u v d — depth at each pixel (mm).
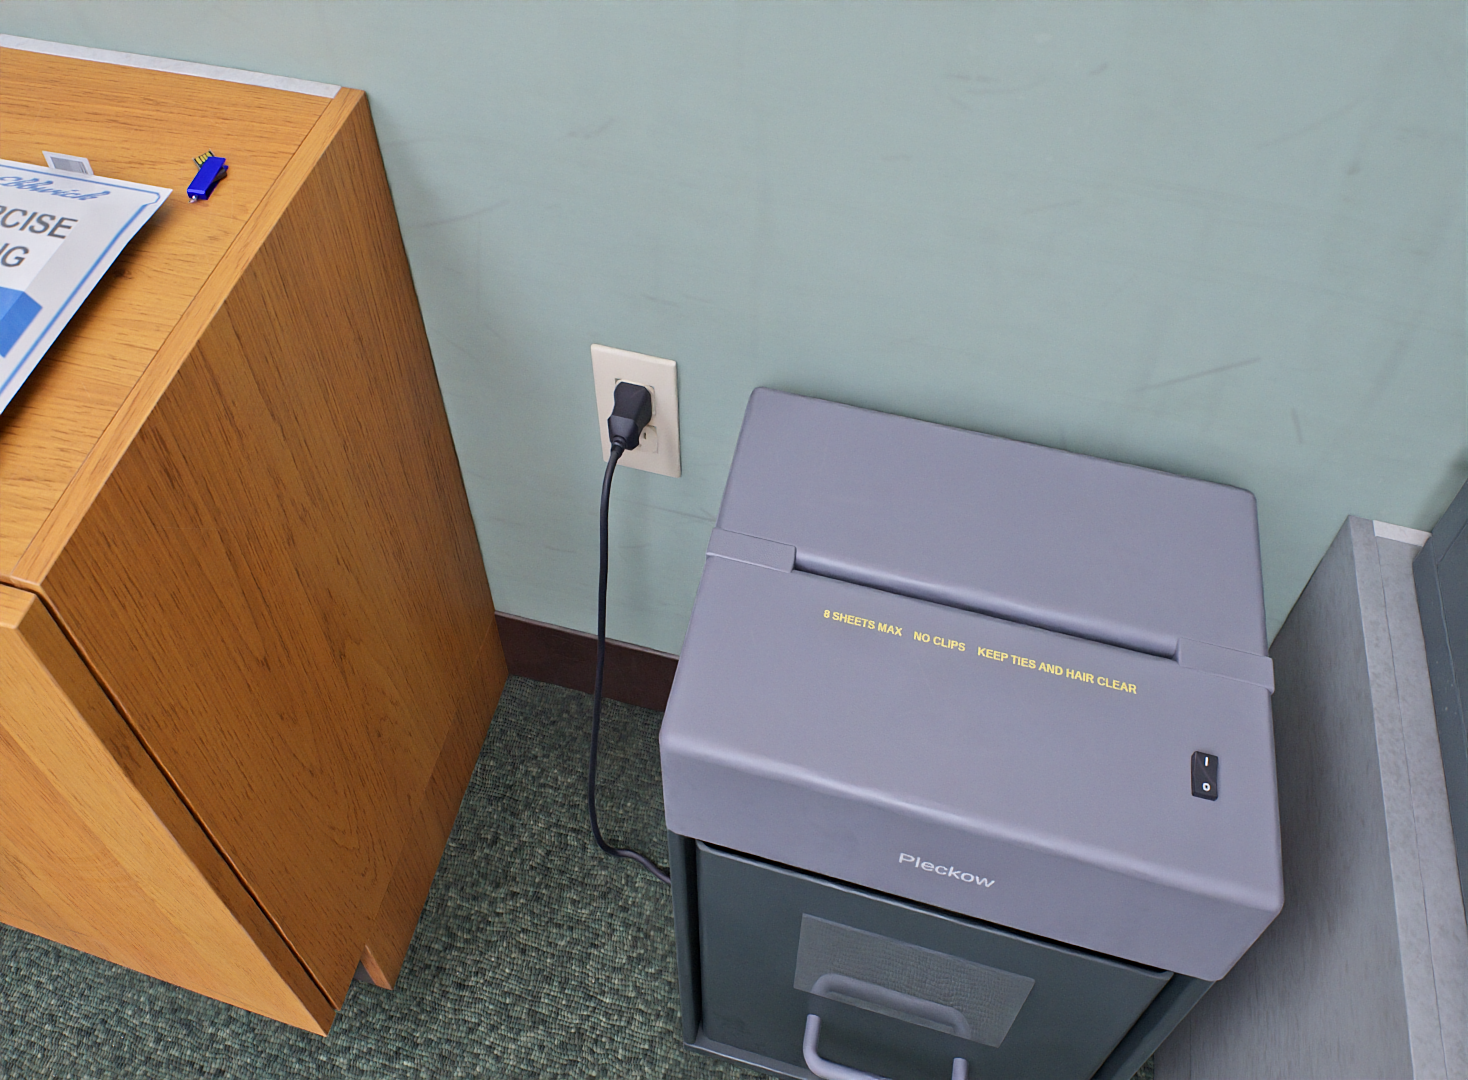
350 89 723
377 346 794
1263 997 769
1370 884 639
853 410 736
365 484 809
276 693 733
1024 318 717
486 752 1153
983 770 592
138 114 708
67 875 769
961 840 587
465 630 1055
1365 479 736
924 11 596
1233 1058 805
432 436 911
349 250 735
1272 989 756
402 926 1018
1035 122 624
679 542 975
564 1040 997
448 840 1100
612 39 655
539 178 739
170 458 587
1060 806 581
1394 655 694
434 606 971
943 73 618
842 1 604
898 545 674
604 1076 981
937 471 707
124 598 567
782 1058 954
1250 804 583
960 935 695
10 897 867
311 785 801
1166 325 694
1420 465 716
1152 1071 987
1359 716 691
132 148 687
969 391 771
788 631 639
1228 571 666
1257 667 630
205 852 680
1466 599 652
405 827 987
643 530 977
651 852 1095
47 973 1021
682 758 604
